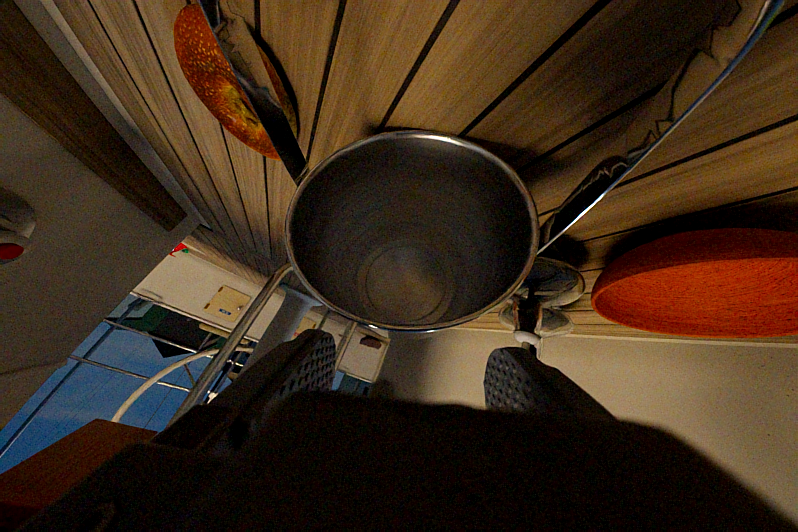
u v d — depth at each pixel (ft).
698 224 0.431
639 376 0.912
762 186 0.337
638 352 0.954
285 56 0.447
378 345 6.276
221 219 1.642
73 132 0.771
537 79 0.340
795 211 0.344
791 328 0.383
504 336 1.562
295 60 0.447
